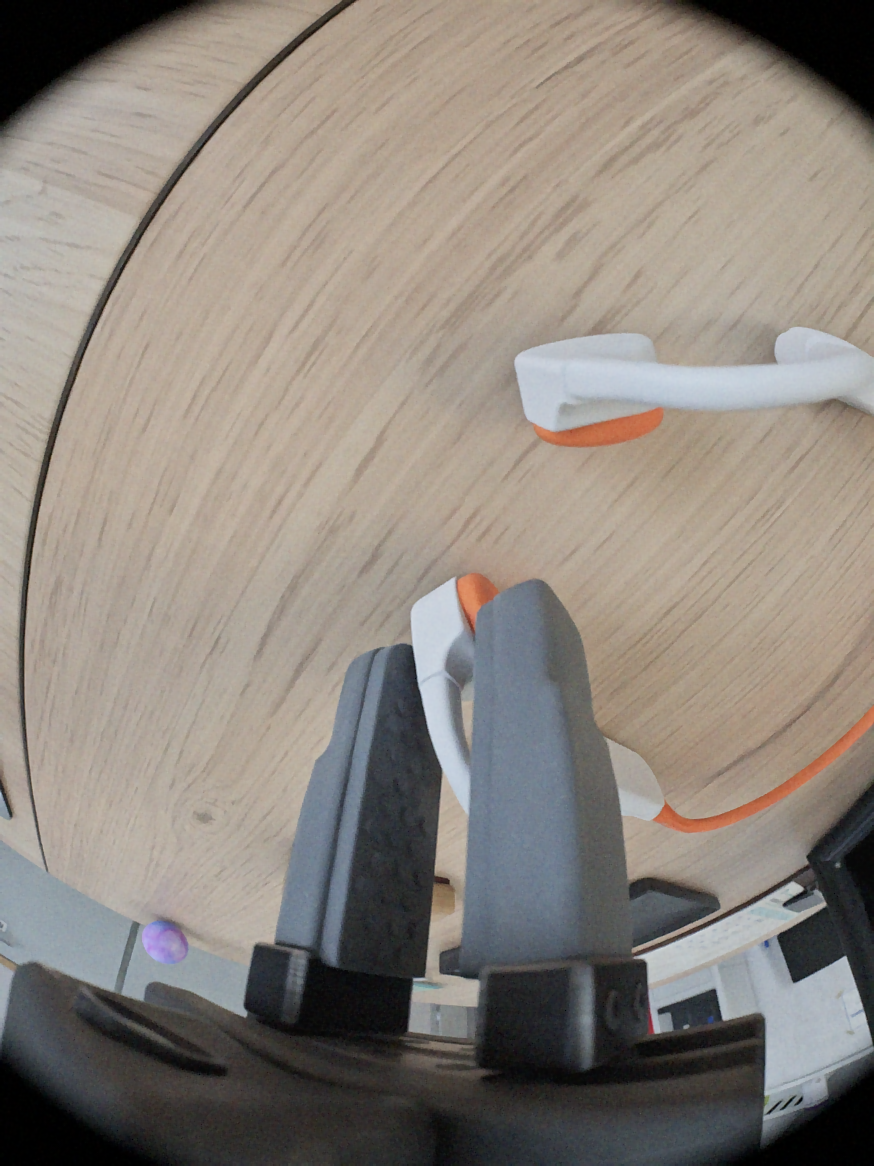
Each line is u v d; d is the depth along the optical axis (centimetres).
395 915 5.1
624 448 8.0
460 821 14.0
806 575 9.4
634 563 9.2
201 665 10.6
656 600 9.7
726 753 12.8
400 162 5.3
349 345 7.1
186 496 8.4
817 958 91.1
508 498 8.5
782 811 15.8
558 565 9.3
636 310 6.6
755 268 5.8
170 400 7.3
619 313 6.7
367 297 6.6
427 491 8.5
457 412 7.7
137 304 6.2
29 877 75.3
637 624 10.0
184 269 6.0
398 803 6.2
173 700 11.3
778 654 10.7
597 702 11.3
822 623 10.2
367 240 6.1
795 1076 60.4
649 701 11.3
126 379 7.0
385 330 6.9
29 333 6.0
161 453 7.9
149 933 21.9
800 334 5.3
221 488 8.3
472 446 8.0
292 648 10.3
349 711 7.0
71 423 7.3
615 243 6.0
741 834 16.4
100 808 15.3
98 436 7.5
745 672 11.0
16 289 5.4
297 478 8.3
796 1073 61.3
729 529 8.8
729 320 6.5
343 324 6.9
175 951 21.9
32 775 14.7
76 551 8.9
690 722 11.9
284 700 11.2
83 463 7.8
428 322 6.9
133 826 15.7
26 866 76.9
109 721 12.0
